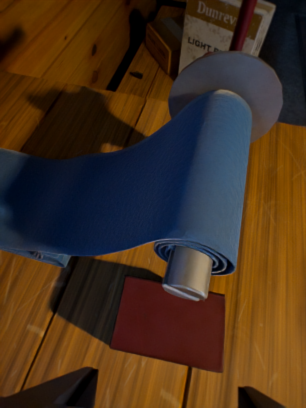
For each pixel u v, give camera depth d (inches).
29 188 10.65
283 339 8.42
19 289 9.21
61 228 8.49
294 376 7.91
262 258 9.80
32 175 11.01
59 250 7.95
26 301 9.00
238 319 8.72
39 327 8.59
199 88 6.96
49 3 26.34
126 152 9.16
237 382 7.83
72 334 8.48
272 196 11.22
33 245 8.60
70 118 13.67
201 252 4.75
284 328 8.59
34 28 25.12
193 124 6.17
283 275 9.48
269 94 6.57
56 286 9.27
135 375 7.92
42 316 8.76
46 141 12.84
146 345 6.56
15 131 13.18
